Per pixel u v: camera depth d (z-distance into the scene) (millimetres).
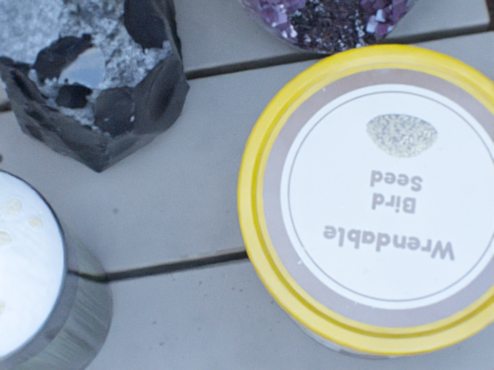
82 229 509
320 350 489
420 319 382
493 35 525
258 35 530
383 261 388
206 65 527
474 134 399
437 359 485
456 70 404
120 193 513
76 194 514
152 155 517
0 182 396
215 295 498
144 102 477
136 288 501
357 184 396
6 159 520
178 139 518
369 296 385
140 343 494
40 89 442
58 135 484
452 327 380
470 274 385
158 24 473
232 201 509
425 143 399
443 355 486
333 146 400
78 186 515
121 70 452
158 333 495
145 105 478
